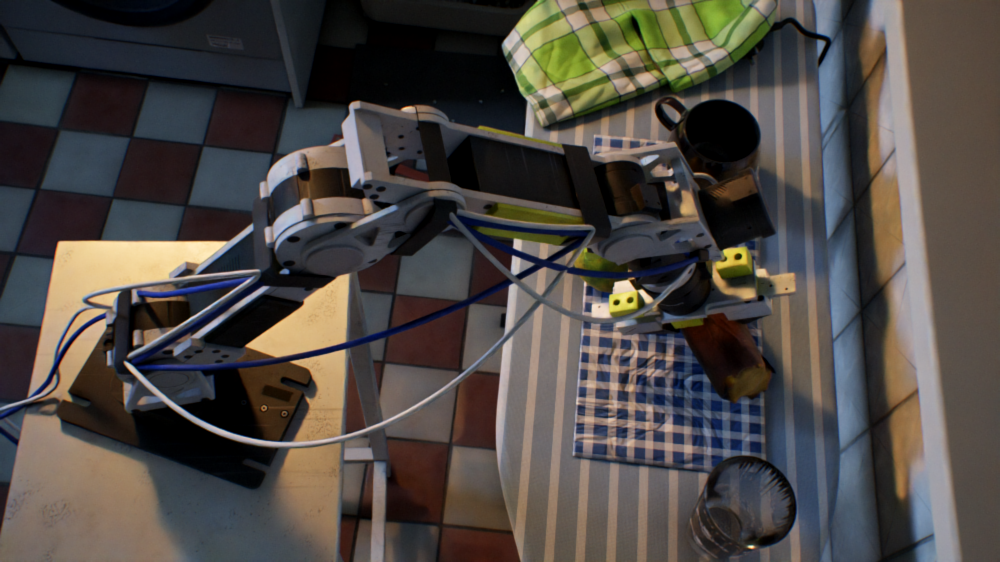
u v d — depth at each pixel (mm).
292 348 1021
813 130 1206
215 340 808
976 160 523
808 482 1013
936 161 521
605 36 1236
